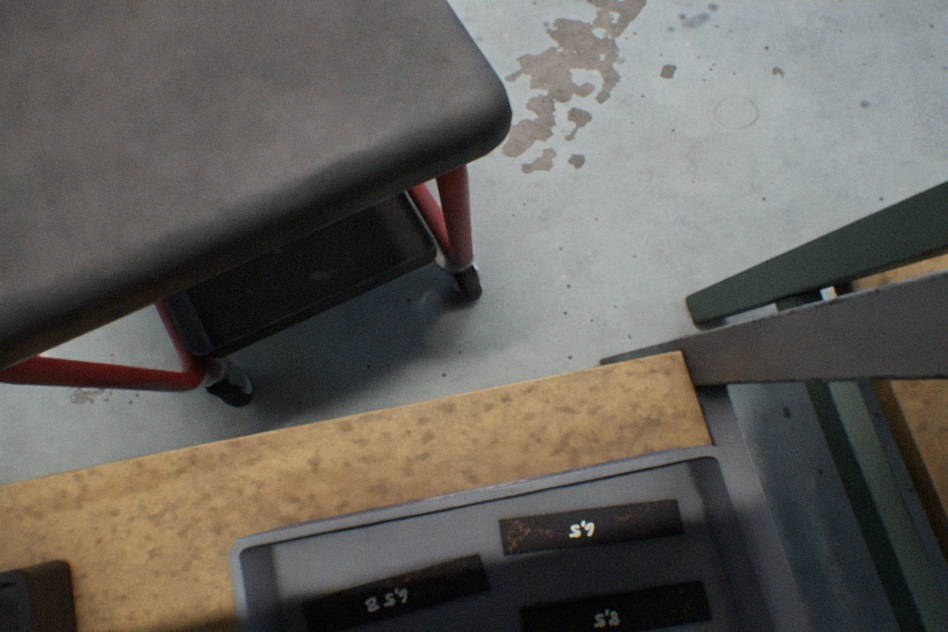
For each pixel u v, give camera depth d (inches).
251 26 8.91
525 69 26.10
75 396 23.64
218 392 21.22
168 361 23.82
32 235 8.30
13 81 8.83
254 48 8.83
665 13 26.48
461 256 17.93
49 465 23.10
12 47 8.95
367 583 12.89
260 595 12.04
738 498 11.54
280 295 20.64
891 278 15.73
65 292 8.27
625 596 12.56
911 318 6.75
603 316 23.67
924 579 14.90
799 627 13.33
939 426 14.90
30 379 11.87
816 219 24.26
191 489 13.60
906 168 24.60
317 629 12.61
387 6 8.91
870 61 25.67
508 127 9.35
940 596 14.81
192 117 8.61
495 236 24.51
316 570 13.00
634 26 26.39
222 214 8.38
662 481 13.18
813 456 22.31
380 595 12.71
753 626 11.92
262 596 12.11
